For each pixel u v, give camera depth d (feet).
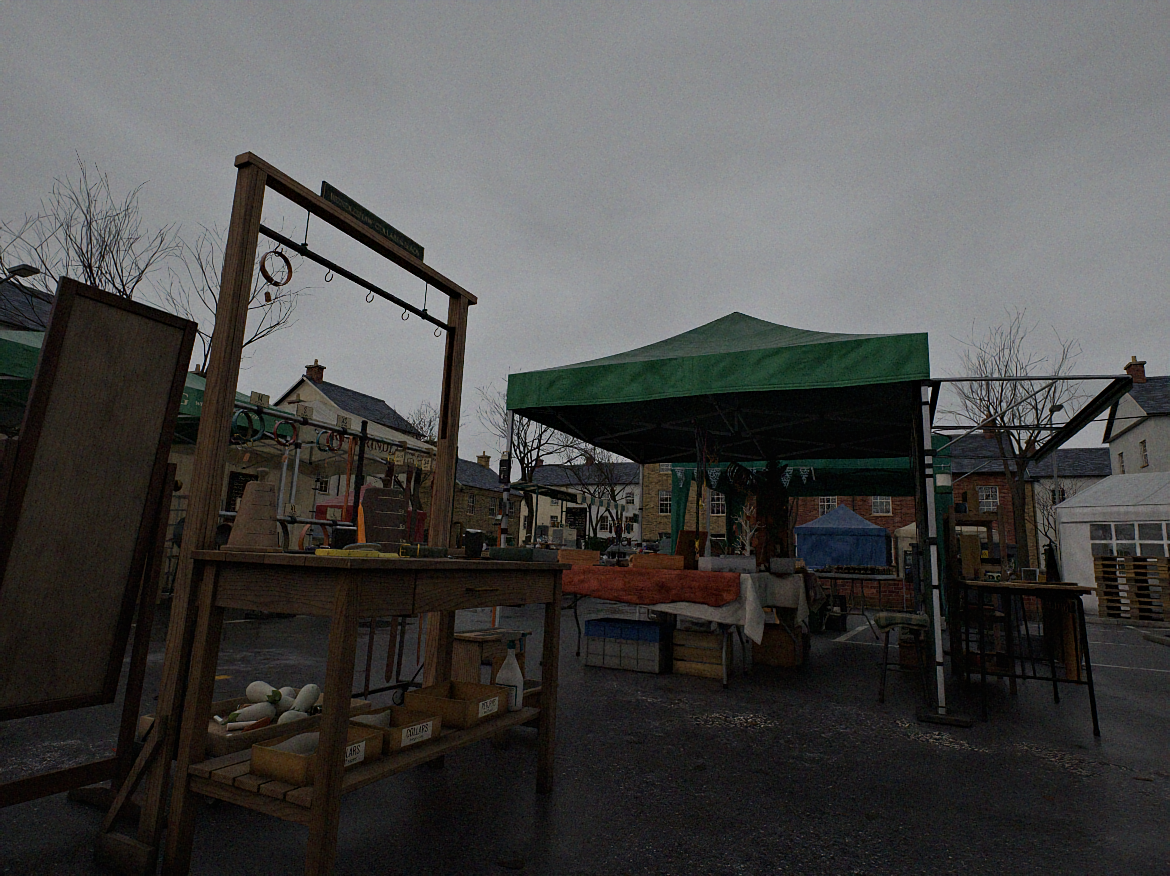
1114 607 46.907
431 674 8.399
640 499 25.380
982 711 11.832
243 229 6.139
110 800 6.306
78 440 6.135
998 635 16.893
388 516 6.796
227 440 5.903
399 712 6.545
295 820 4.698
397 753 5.756
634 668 15.515
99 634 6.398
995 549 31.317
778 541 20.625
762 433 23.797
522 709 7.593
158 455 6.773
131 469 6.568
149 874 5.093
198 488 5.726
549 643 7.613
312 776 4.928
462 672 9.414
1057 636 13.011
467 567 6.027
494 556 7.396
